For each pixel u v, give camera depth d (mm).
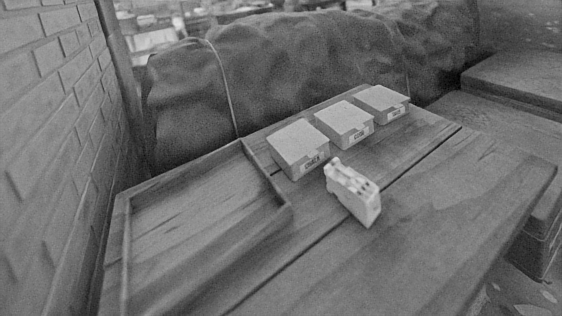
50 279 297
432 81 1279
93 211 455
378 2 5507
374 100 608
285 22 936
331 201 398
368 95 635
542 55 1260
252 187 438
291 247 338
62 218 350
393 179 427
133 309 288
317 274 304
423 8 1354
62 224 346
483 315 562
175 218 396
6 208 255
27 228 277
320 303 277
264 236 347
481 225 337
